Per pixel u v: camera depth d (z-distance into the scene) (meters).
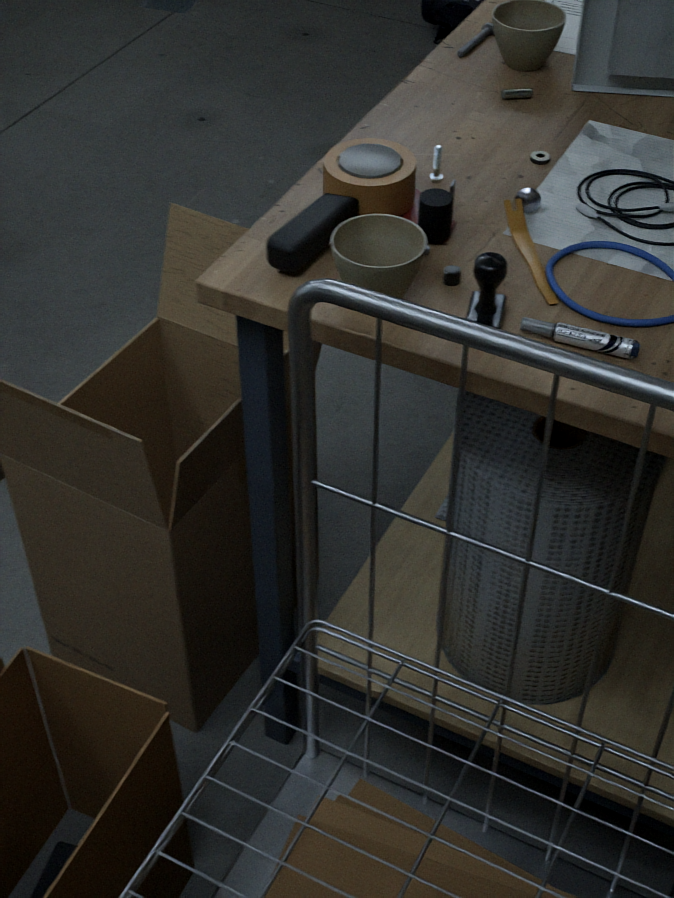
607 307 1.314
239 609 1.956
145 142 3.342
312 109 3.472
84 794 1.829
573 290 1.336
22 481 1.780
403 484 2.391
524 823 1.865
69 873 1.400
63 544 1.830
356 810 1.662
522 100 1.645
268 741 1.971
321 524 2.314
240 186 3.178
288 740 1.963
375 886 1.575
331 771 1.742
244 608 1.972
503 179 1.501
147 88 3.565
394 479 2.401
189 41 3.784
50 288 2.859
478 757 1.949
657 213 1.440
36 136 3.368
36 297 2.834
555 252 1.388
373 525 1.378
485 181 1.498
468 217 1.441
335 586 2.205
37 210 3.100
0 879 1.743
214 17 3.907
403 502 2.355
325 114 3.451
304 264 1.352
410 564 1.914
